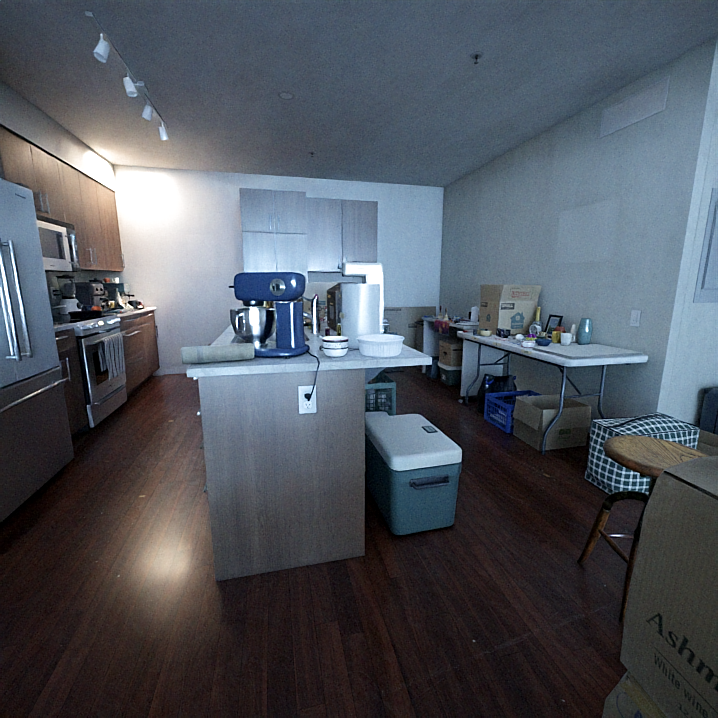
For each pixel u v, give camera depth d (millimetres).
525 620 1373
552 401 3096
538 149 3522
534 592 1498
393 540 1799
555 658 1234
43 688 1138
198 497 2155
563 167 3236
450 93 2757
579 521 1947
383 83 2622
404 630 1332
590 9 1910
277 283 1514
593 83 2614
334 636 1309
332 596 1476
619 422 2250
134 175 4506
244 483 1499
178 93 2768
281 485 1539
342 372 1510
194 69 2456
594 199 2944
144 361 4393
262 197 4324
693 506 463
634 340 2669
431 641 1291
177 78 2565
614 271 2800
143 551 1721
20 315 1930
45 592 1491
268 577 1570
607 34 2101
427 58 2329
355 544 1676
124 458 2632
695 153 2239
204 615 1390
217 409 1419
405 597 1472
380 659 1229
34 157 2955
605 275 2877
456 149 3905
